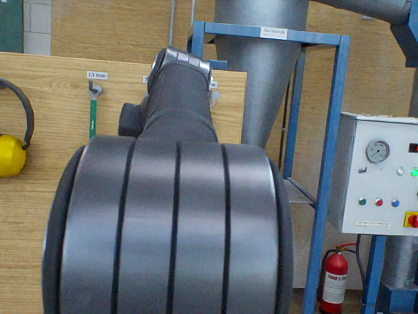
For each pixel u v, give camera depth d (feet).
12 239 3.069
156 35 8.796
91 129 2.853
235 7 5.849
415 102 6.809
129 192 0.538
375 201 5.896
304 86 9.307
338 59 5.630
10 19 12.817
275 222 0.543
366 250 10.213
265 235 0.533
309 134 9.525
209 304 0.519
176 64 1.648
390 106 9.588
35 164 2.984
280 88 6.256
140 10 8.673
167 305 0.517
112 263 0.507
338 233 10.055
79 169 0.553
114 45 8.751
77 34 8.640
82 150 0.620
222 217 0.536
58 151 2.983
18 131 2.931
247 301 0.523
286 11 5.804
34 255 3.108
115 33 8.709
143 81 2.946
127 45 8.777
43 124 2.938
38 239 3.088
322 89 9.359
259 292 0.523
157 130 1.000
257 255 0.526
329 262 9.603
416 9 6.315
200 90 1.474
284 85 6.307
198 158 0.595
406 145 5.795
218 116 3.048
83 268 0.504
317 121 9.486
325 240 10.056
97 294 0.506
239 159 0.604
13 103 2.892
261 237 0.532
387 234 6.023
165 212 0.530
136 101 2.971
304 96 9.349
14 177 2.987
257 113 6.262
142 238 0.516
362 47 9.271
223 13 6.004
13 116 2.908
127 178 0.555
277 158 9.557
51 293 0.517
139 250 0.512
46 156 2.982
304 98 9.357
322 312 9.791
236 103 3.044
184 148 0.618
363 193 5.866
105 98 2.946
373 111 9.571
